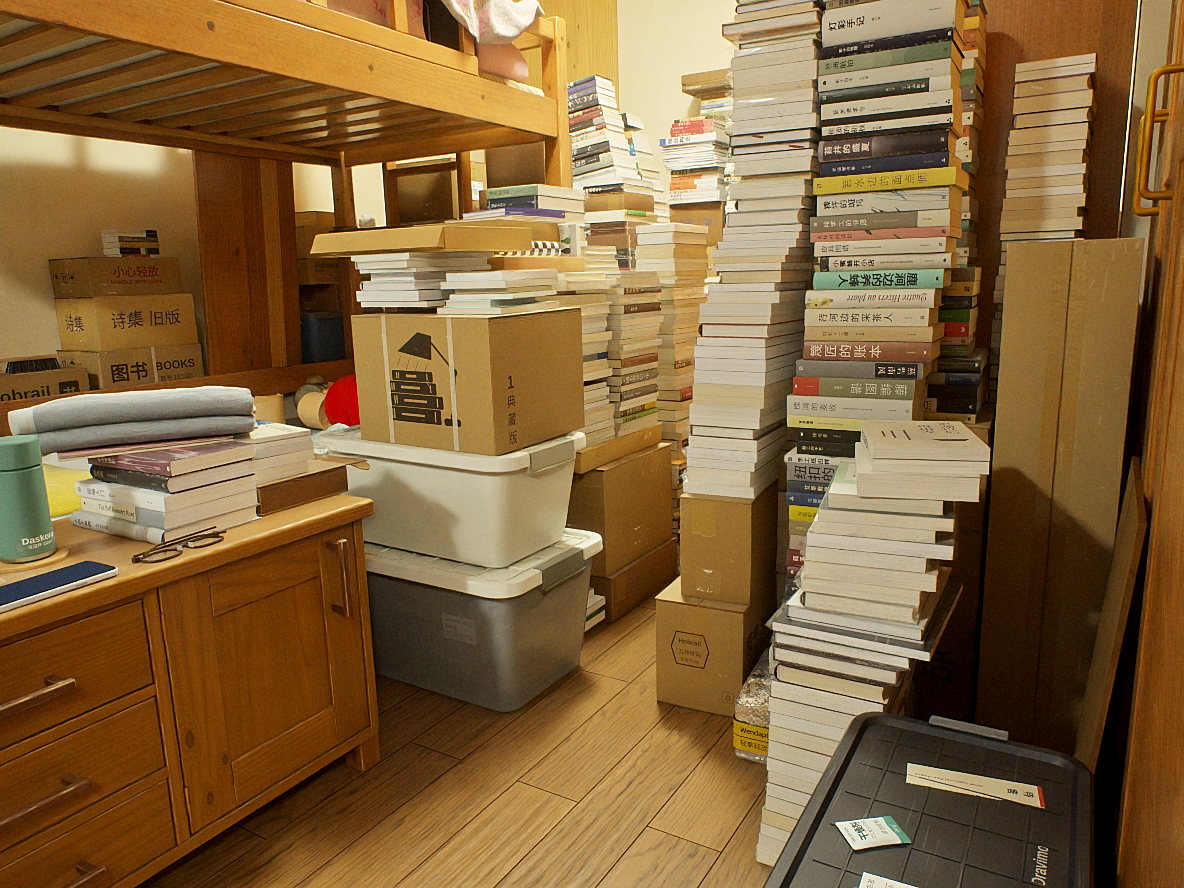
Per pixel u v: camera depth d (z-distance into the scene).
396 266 1.738
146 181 3.168
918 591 1.095
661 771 1.486
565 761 1.526
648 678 1.833
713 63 4.083
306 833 1.344
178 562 1.145
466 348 1.598
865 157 1.426
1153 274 1.343
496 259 1.992
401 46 2.270
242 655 1.274
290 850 1.304
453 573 1.650
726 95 3.921
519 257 2.026
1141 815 0.660
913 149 1.383
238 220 3.169
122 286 2.867
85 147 2.971
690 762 1.511
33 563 1.127
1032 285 1.335
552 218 2.220
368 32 2.168
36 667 1.016
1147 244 1.693
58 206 2.911
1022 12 1.739
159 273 2.977
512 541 1.676
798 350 1.713
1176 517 0.608
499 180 3.277
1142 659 0.793
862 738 1.043
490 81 2.595
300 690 1.375
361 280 3.753
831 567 1.137
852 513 1.118
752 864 1.245
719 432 1.627
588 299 2.042
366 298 1.793
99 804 1.095
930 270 1.367
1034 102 1.559
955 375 1.497
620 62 4.336
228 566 1.234
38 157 2.844
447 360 1.630
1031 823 0.874
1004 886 0.786
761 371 1.556
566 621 1.936
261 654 1.303
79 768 1.070
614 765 1.509
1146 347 1.364
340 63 2.097
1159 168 1.482
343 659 1.442
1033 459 1.379
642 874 1.231
